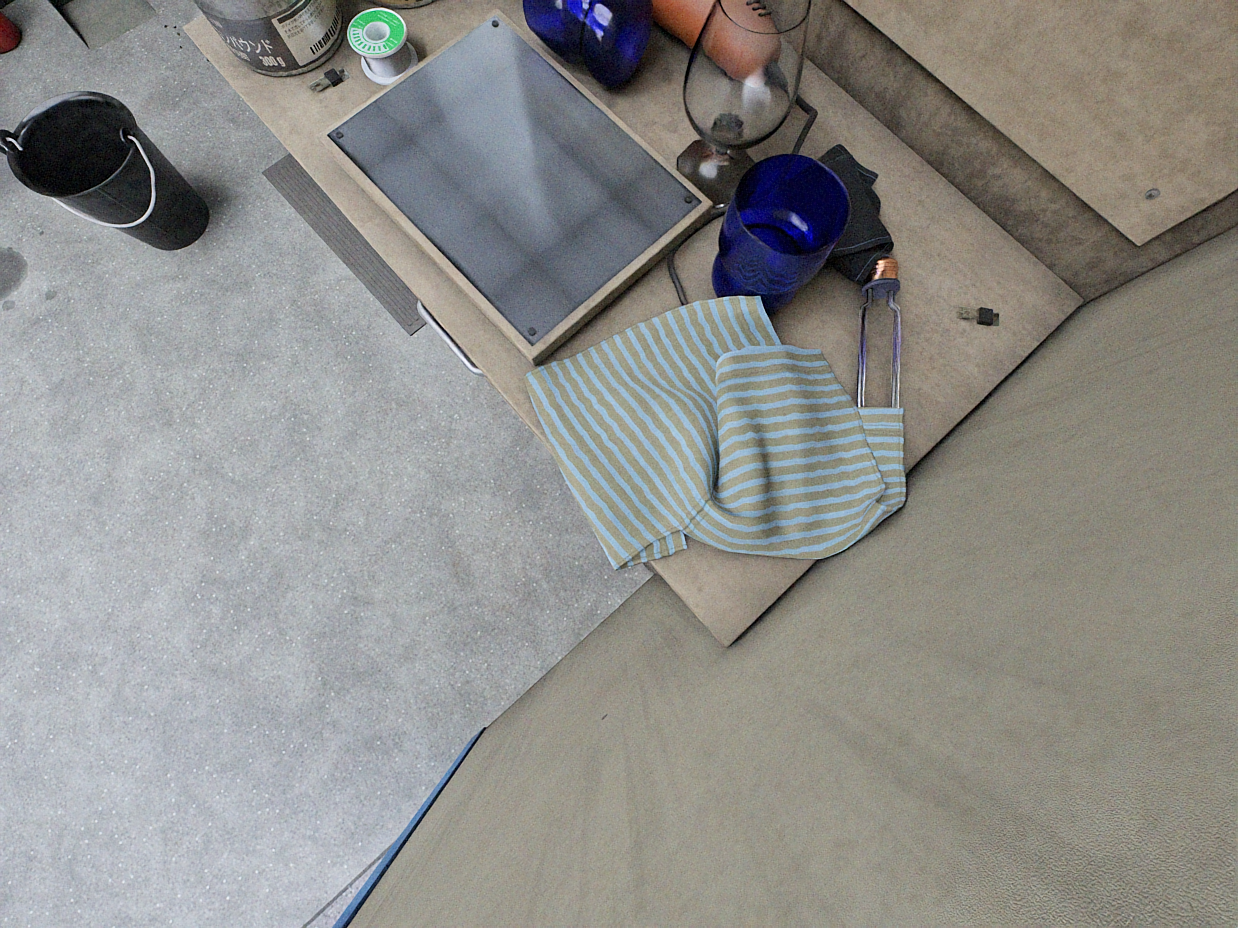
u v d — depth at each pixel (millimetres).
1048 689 141
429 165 403
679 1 415
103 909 1046
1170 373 231
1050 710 135
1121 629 139
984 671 164
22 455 1234
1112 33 297
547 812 362
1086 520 189
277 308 1321
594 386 383
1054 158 359
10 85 1449
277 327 1310
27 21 1495
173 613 1165
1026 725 136
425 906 391
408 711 1129
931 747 154
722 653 367
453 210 395
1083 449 232
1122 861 97
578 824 304
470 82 419
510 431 1262
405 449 1249
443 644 1159
